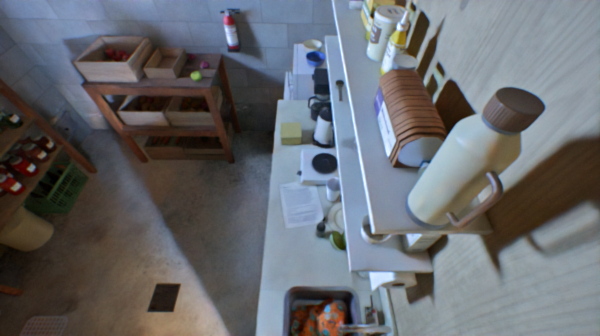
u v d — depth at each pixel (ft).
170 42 7.160
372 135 2.157
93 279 6.554
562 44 1.234
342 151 3.261
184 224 7.514
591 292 1.101
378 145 2.088
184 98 8.151
